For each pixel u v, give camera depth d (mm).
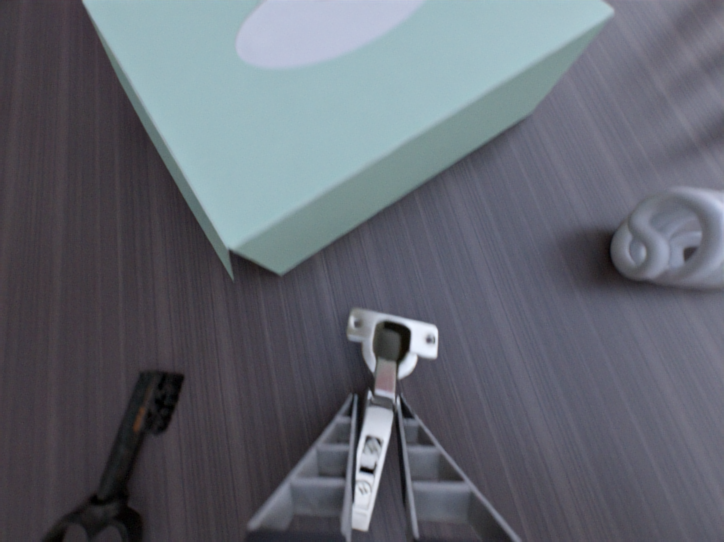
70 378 158
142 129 199
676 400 151
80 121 202
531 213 179
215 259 175
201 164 115
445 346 160
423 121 119
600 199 181
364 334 146
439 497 96
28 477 147
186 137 119
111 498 134
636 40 213
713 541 136
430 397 153
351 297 168
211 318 166
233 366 159
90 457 149
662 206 143
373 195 147
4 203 186
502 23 131
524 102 166
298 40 131
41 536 140
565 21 131
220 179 113
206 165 115
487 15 133
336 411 152
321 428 150
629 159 188
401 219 179
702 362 156
